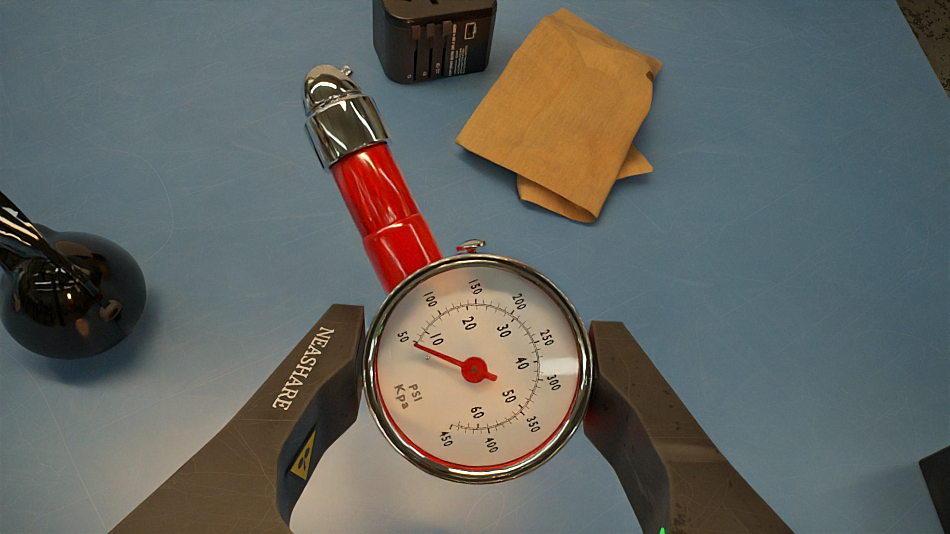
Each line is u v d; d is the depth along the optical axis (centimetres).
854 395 37.7
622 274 40.6
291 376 17.2
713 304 40.0
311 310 37.4
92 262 31.3
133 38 47.4
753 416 36.4
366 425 34.2
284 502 16.0
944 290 42.1
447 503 32.5
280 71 47.0
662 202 43.8
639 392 17.5
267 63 47.3
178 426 33.3
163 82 45.4
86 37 47.0
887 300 41.3
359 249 39.8
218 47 47.7
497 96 43.4
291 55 47.9
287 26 49.5
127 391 34.0
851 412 37.1
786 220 44.0
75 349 32.2
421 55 45.7
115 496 31.3
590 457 34.4
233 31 48.7
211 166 42.0
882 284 41.9
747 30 54.2
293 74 46.9
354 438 33.8
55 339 31.5
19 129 42.2
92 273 31.2
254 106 45.0
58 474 31.6
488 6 44.5
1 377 33.8
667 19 54.0
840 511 34.1
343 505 32.0
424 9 43.7
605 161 42.4
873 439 36.4
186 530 13.9
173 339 35.7
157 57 46.6
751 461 35.1
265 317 36.9
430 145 44.6
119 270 32.7
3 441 32.2
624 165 43.9
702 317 39.5
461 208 42.1
